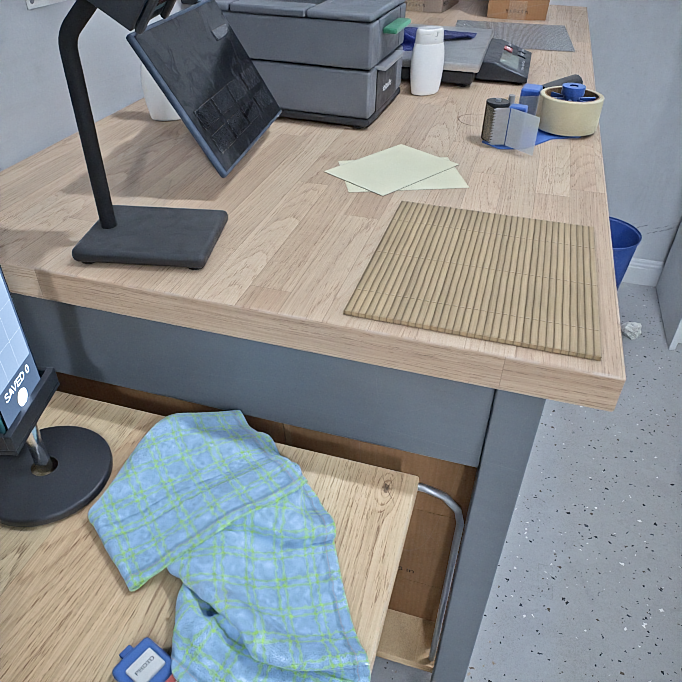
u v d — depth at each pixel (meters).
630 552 1.419
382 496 0.585
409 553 0.910
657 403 1.822
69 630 0.478
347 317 0.557
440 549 0.876
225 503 0.542
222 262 0.631
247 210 0.729
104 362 0.728
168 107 0.964
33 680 0.449
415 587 0.982
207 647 0.449
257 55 0.941
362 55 0.892
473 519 0.689
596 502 1.531
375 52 0.905
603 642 1.251
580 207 0.749
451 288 0.590
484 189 0.787
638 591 1.342
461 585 0.765
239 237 0.675
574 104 0.906
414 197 0.765
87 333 0.707
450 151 0.893
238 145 0.775
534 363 0.512
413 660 0.999
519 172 0.834
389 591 0.510
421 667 1.000
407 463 0.755
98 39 0.970
